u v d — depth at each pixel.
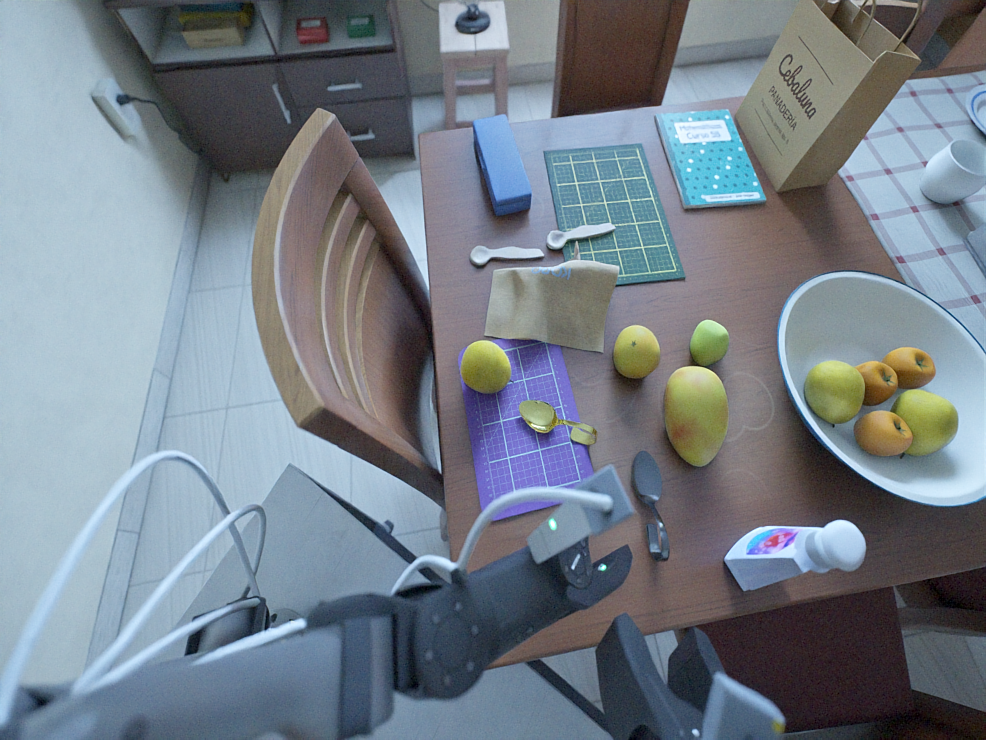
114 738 0.177
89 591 1.097
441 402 0.635
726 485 0.589
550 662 1.139
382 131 1.744
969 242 0.756
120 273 1.303
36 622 0.225
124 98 1.314
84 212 1.204
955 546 0.560
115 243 1.297
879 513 0.576
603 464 0.600
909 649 1.161
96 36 1.323
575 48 1.179
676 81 2.136
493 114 2.026
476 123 0.832
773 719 0.247
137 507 1.264
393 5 1.553
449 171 0.828
